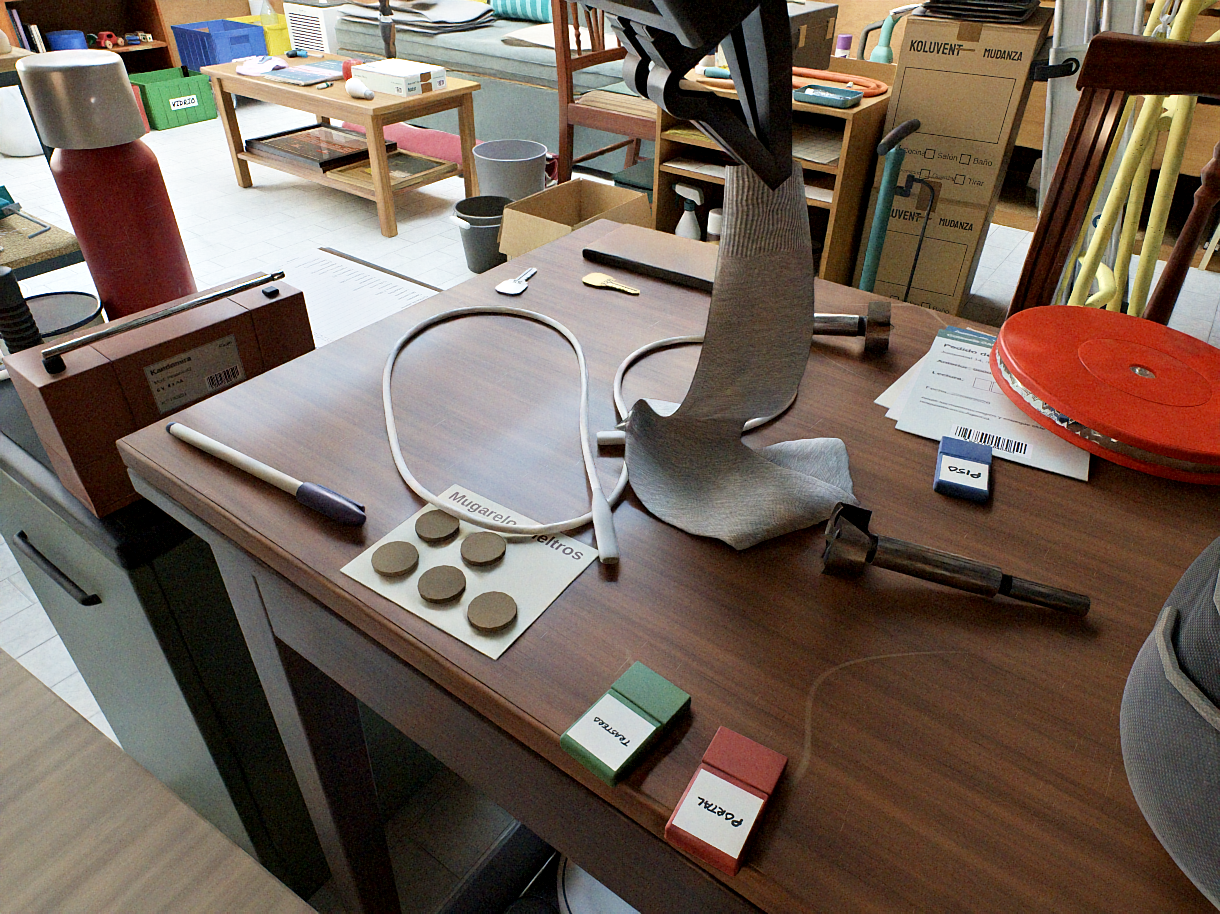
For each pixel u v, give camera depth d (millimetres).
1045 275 717
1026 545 405
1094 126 659
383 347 558
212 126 3801
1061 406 455
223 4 4290
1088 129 662
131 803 390
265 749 786
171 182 3135
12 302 604
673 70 280
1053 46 1717
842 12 3283
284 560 391
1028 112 2672
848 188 1983
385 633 359
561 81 2457
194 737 737
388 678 432
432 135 3298
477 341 568
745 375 397
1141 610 370
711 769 292
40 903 352
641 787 295
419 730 441
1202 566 277
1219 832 235
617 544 388
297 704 560
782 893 266
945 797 293
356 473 443
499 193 2574
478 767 415
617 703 315
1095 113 656
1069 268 1725
